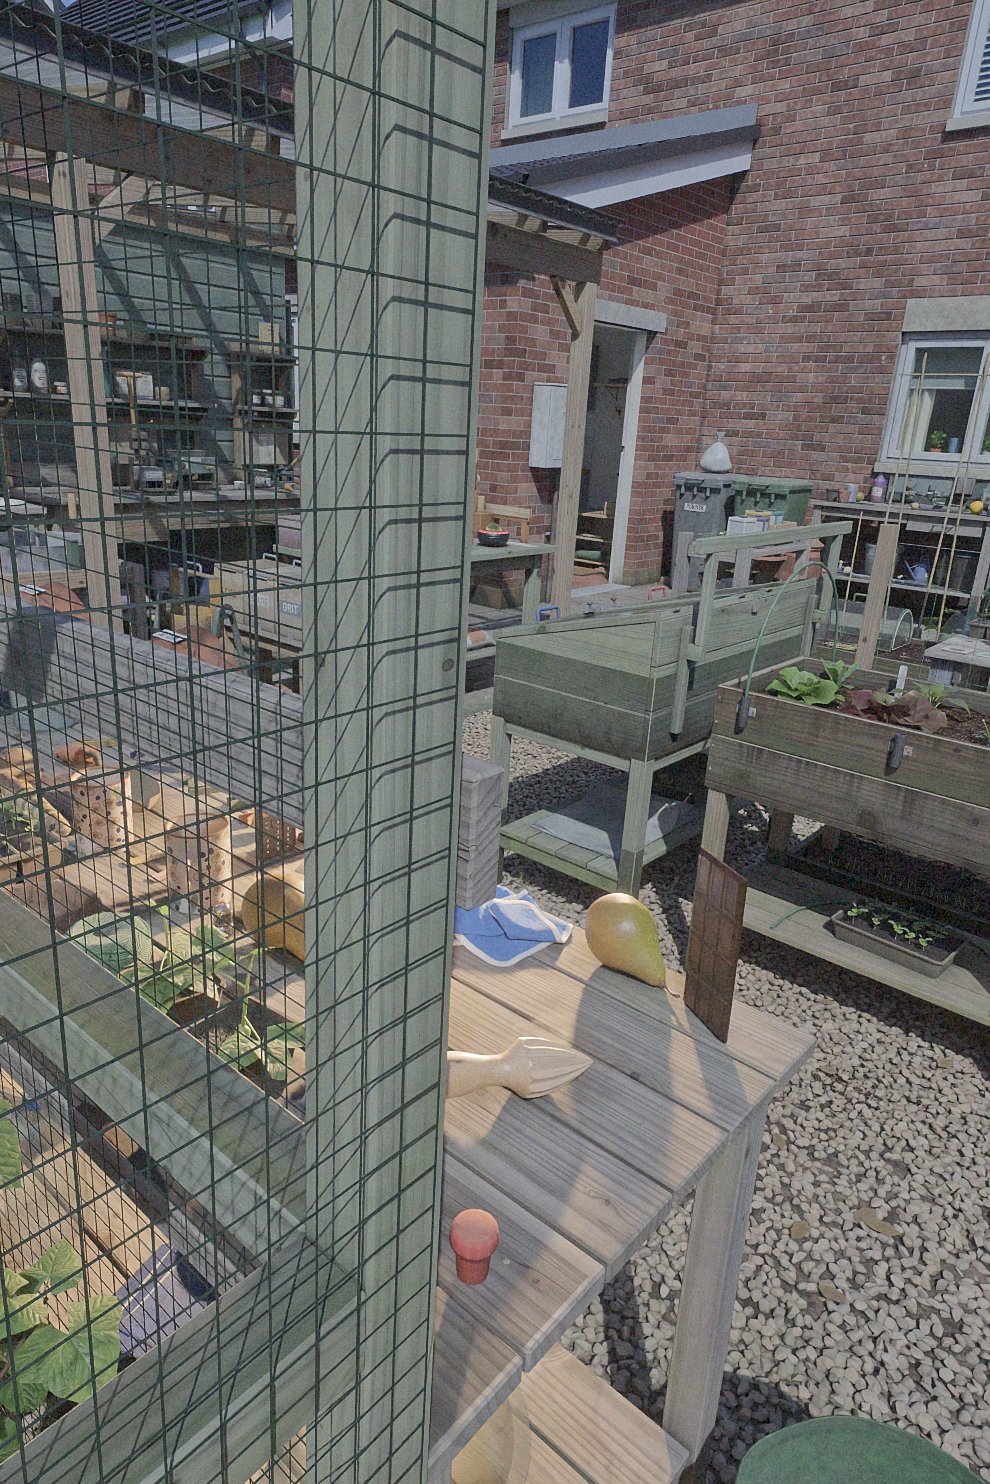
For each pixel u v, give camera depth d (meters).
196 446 5.571
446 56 0.281
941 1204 1.799
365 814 0.331
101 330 4.930
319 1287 0.412
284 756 0.521
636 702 2.393
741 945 2.632
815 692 2.228
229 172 2.990
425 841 0.364
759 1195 1.782
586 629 2.457
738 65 7.688
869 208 7.271
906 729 1.988
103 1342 0.525
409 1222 0.422
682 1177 0.743
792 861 2.864
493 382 6.627
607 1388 1.126
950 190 6.910
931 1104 2.064
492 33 0.292
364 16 0.270
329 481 0.320
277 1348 0.385
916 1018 2.369
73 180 0.211
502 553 4.399
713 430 8.437
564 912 2.750
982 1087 2.119
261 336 5.677
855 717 2.052
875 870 2.870
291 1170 0.472
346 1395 0.413
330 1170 0.413
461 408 0.321
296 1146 0.488
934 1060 2.220
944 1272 1.648
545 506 7.119
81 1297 1.203
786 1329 1.537
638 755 2.423
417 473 0.313
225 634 4.043
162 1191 0.651
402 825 0.351
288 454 6.449
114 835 1.200
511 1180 0.731
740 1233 0.996
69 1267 0.559
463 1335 0.608
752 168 7.770
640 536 8.217
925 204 7.028
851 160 7.288
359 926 0.362
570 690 2.523
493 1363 0.592
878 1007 2.395
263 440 5.878
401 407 0.301
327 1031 0.392
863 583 7.863
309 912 0.382
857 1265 1.652
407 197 0.283
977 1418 1.414
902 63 6.951
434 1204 0.428
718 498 7.785
